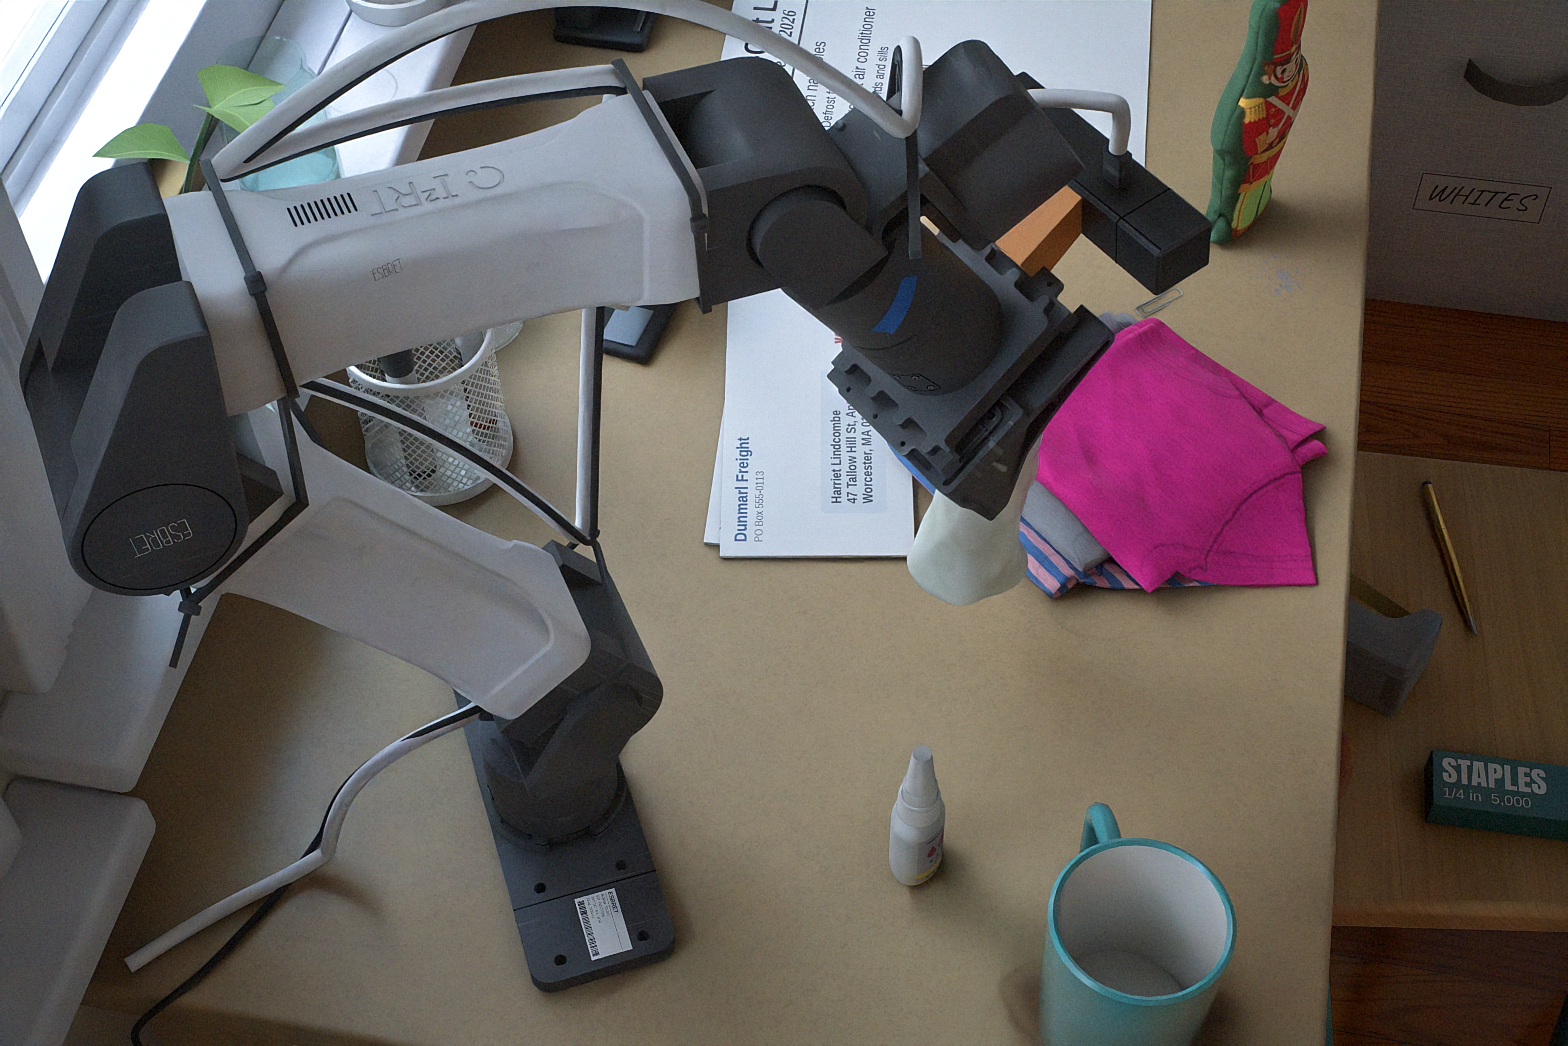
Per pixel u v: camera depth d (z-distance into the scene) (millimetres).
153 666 1026
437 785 1086
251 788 1086
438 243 743
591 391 979
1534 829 1379
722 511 1186
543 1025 1005
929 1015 1004
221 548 778
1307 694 1110
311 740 1103
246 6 1285
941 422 923
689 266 784
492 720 1008
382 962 1026
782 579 1161
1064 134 926
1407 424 2196
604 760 990
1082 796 1075
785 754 1093
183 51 1210
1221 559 1153
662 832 1067
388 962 1026
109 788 1010
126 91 1184
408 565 861
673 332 1275
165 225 739
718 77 800
